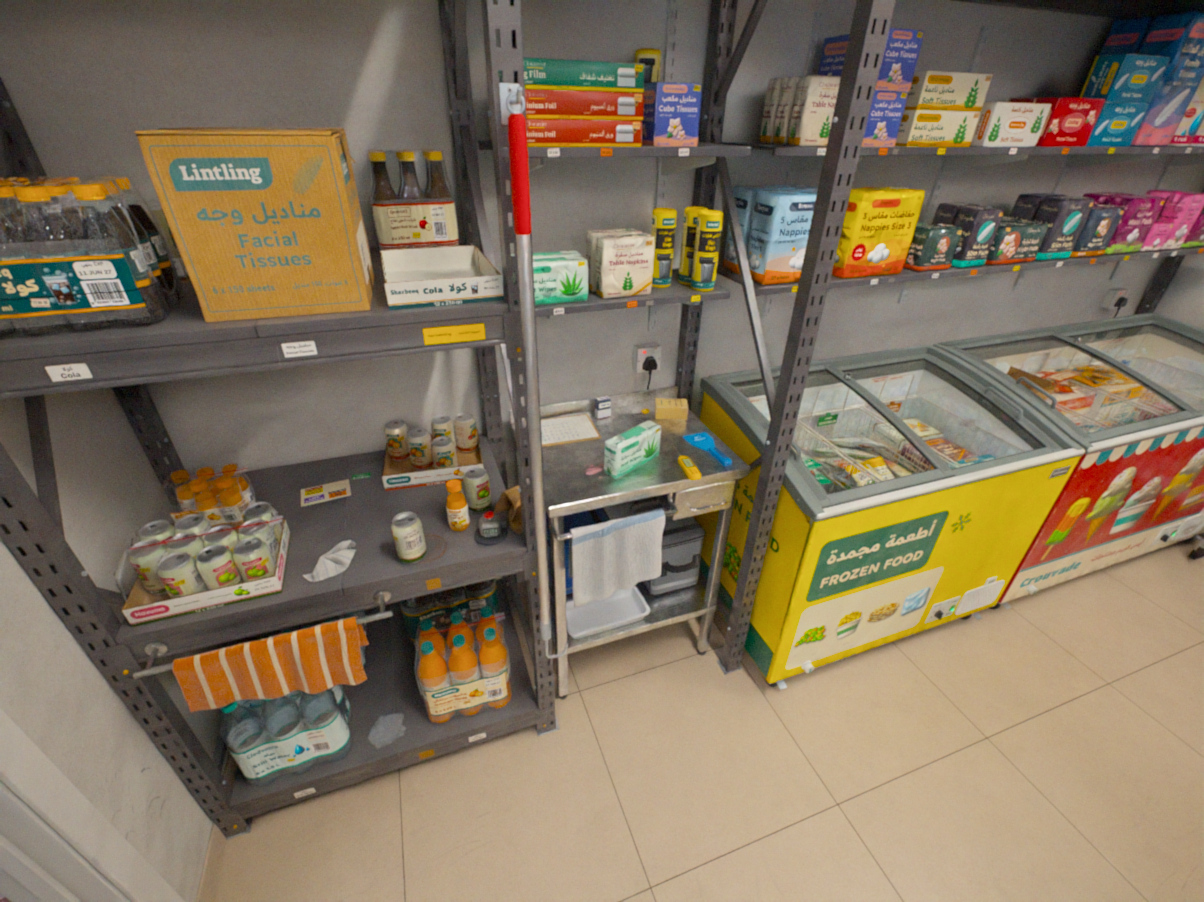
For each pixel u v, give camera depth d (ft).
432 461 5.249
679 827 5.020
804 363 4.382
